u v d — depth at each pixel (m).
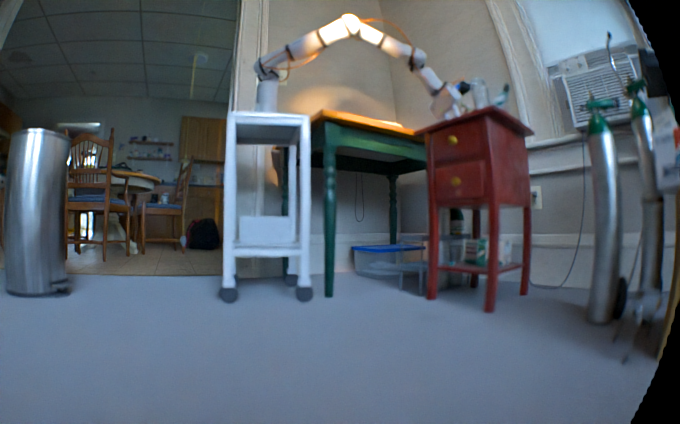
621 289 0.382
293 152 1.374
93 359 0.480
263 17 1.685
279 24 1.757
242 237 1.094
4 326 0.496
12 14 1.093
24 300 0.744
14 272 0.763
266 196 1.682
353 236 1.876
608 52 0.375
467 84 0.987
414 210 1.923
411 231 1.945
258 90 1.209
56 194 0.913
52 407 0.283
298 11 1.818
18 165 0.782
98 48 2.963
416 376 0.466
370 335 0.711
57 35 2.428
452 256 1.233
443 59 1.589
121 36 2.826
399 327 0.754
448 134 0.946
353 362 0.558
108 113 4.431
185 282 1.400
